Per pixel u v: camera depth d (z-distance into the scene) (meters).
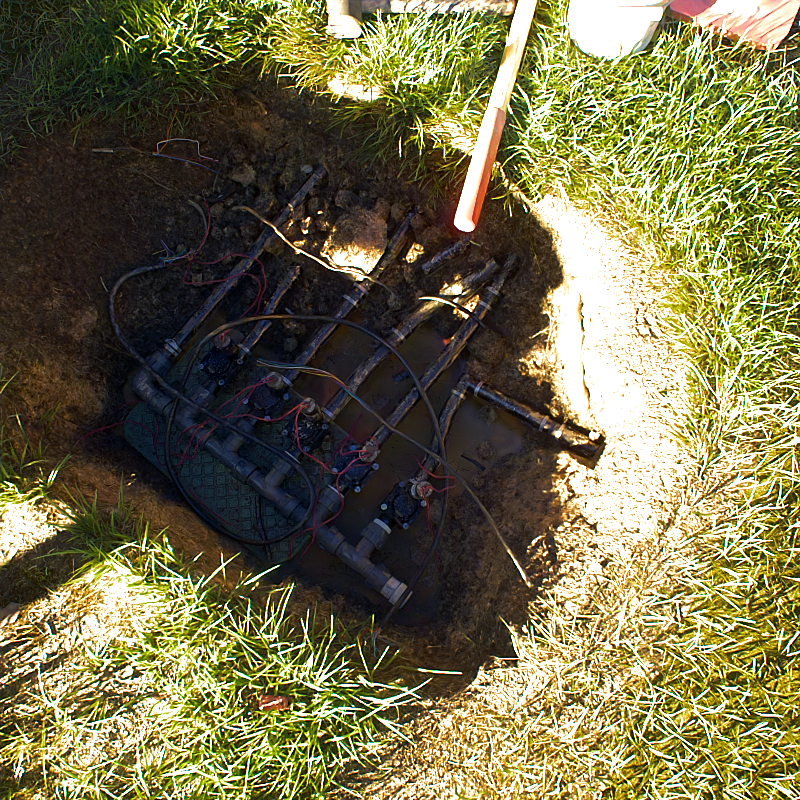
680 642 1.158
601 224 1.368
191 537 1.309
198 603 1.154
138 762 1.093
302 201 1.606
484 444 1.545
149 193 1.592
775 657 1.150
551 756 1.114
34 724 1.142
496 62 1.440
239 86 1.535
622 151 1.371
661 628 1.163
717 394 1.251
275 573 1.488
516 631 1.205
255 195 1.648
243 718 1.140
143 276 1.606
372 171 1.593
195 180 1.617
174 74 1.437
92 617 1.182
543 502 1.391
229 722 1.123
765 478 1.224
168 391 1.583
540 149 1.375
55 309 1.469
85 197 1.528
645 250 1.306
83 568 1.175
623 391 1.340
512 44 1.418
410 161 1.506
